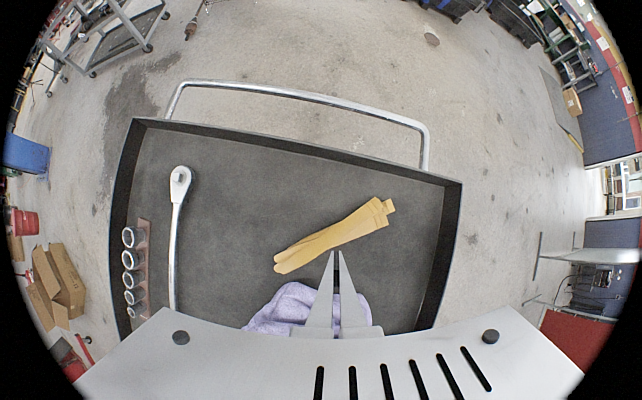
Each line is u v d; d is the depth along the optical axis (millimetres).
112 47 797
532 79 1483
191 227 206
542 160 1304
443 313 1013
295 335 63
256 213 217
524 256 1145
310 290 190
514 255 1129
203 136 221
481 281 1068
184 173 196
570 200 1371
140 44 824
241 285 205
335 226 211
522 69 1464
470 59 1296
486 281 1073
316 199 226
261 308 204
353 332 65
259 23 1105
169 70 997
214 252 206
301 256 200
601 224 1048
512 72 1399
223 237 209
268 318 191
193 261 201
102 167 863
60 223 711
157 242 197
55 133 760
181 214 206
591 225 1291
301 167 228
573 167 1470
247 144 226
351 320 75
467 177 1133
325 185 229
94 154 857
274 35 1102
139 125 194
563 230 1287
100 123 885
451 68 1239
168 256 197
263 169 223
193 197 210
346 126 1073
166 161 210
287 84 1067
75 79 846
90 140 858
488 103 1251
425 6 1282
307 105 1064
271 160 225
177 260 198
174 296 179
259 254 212
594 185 1702
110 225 160
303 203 224
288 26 1122
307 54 1106
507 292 1089
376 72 1141
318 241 206
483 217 1118
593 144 1310
